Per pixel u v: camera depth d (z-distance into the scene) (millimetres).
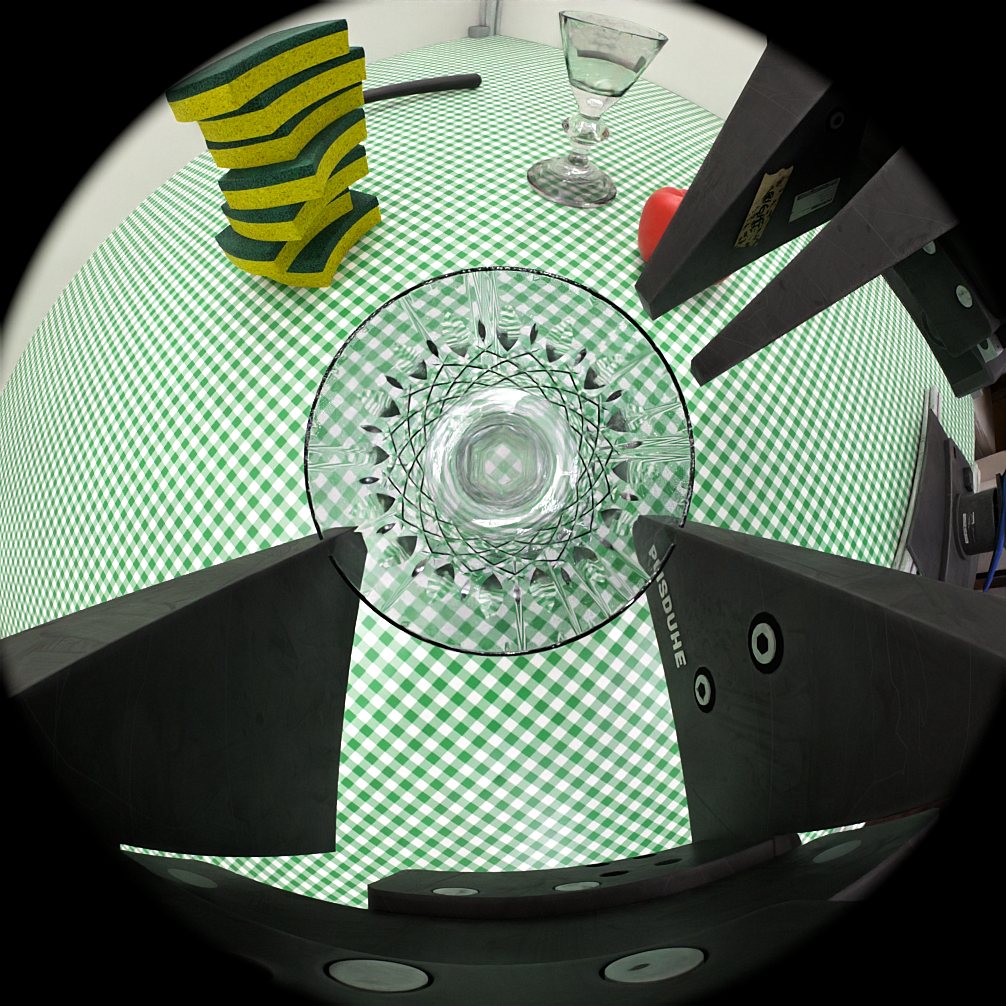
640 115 337
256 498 222
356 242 261
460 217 271
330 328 246
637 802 205
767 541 58
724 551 56
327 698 67
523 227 273
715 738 54
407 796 197
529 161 293
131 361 231
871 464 265
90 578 198
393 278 256
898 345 304
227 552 215
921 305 57
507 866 191
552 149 300
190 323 240
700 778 57
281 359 239
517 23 355
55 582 191
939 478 244
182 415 227
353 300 251
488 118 308
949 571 217
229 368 236
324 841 51
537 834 198
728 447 252
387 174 279
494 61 354
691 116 356
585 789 206
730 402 258
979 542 192
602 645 223
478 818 198
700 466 247
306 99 121
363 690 208
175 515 215
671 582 77
